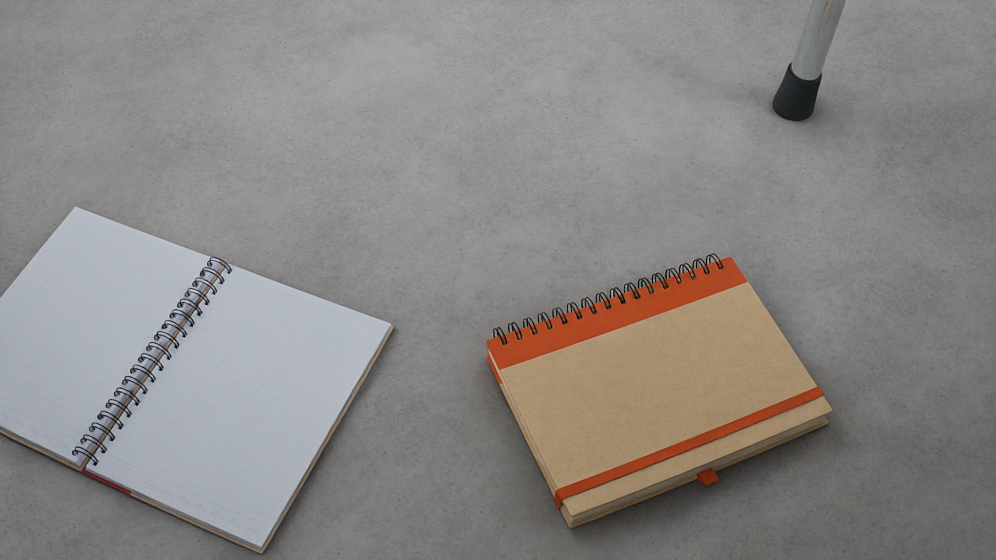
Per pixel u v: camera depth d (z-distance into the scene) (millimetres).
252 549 864
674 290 1033
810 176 1165
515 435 951
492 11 1327
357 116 1205
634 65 1271
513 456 936
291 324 1009
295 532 878
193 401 948
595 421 937
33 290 1020
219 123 1190
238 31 1290
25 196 1108
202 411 942
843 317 1044
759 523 898
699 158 1178
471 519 894
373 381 982
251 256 1072
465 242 1094
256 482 899
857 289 1066
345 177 1145
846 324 1038
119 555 853
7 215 1090
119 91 1216
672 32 1311
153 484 890
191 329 999
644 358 982
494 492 912
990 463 936
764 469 933
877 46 1304
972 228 1120
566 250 1091
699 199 1140
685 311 1017
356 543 875
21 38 1268
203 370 970
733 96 1242
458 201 1129
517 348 985
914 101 1244
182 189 1125
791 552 880
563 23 1316
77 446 899
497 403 972
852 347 1020
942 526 895
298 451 921
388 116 1206
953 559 874
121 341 986
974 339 1027
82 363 967
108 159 1148
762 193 1147
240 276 1043
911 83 1263
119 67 1242
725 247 1099
